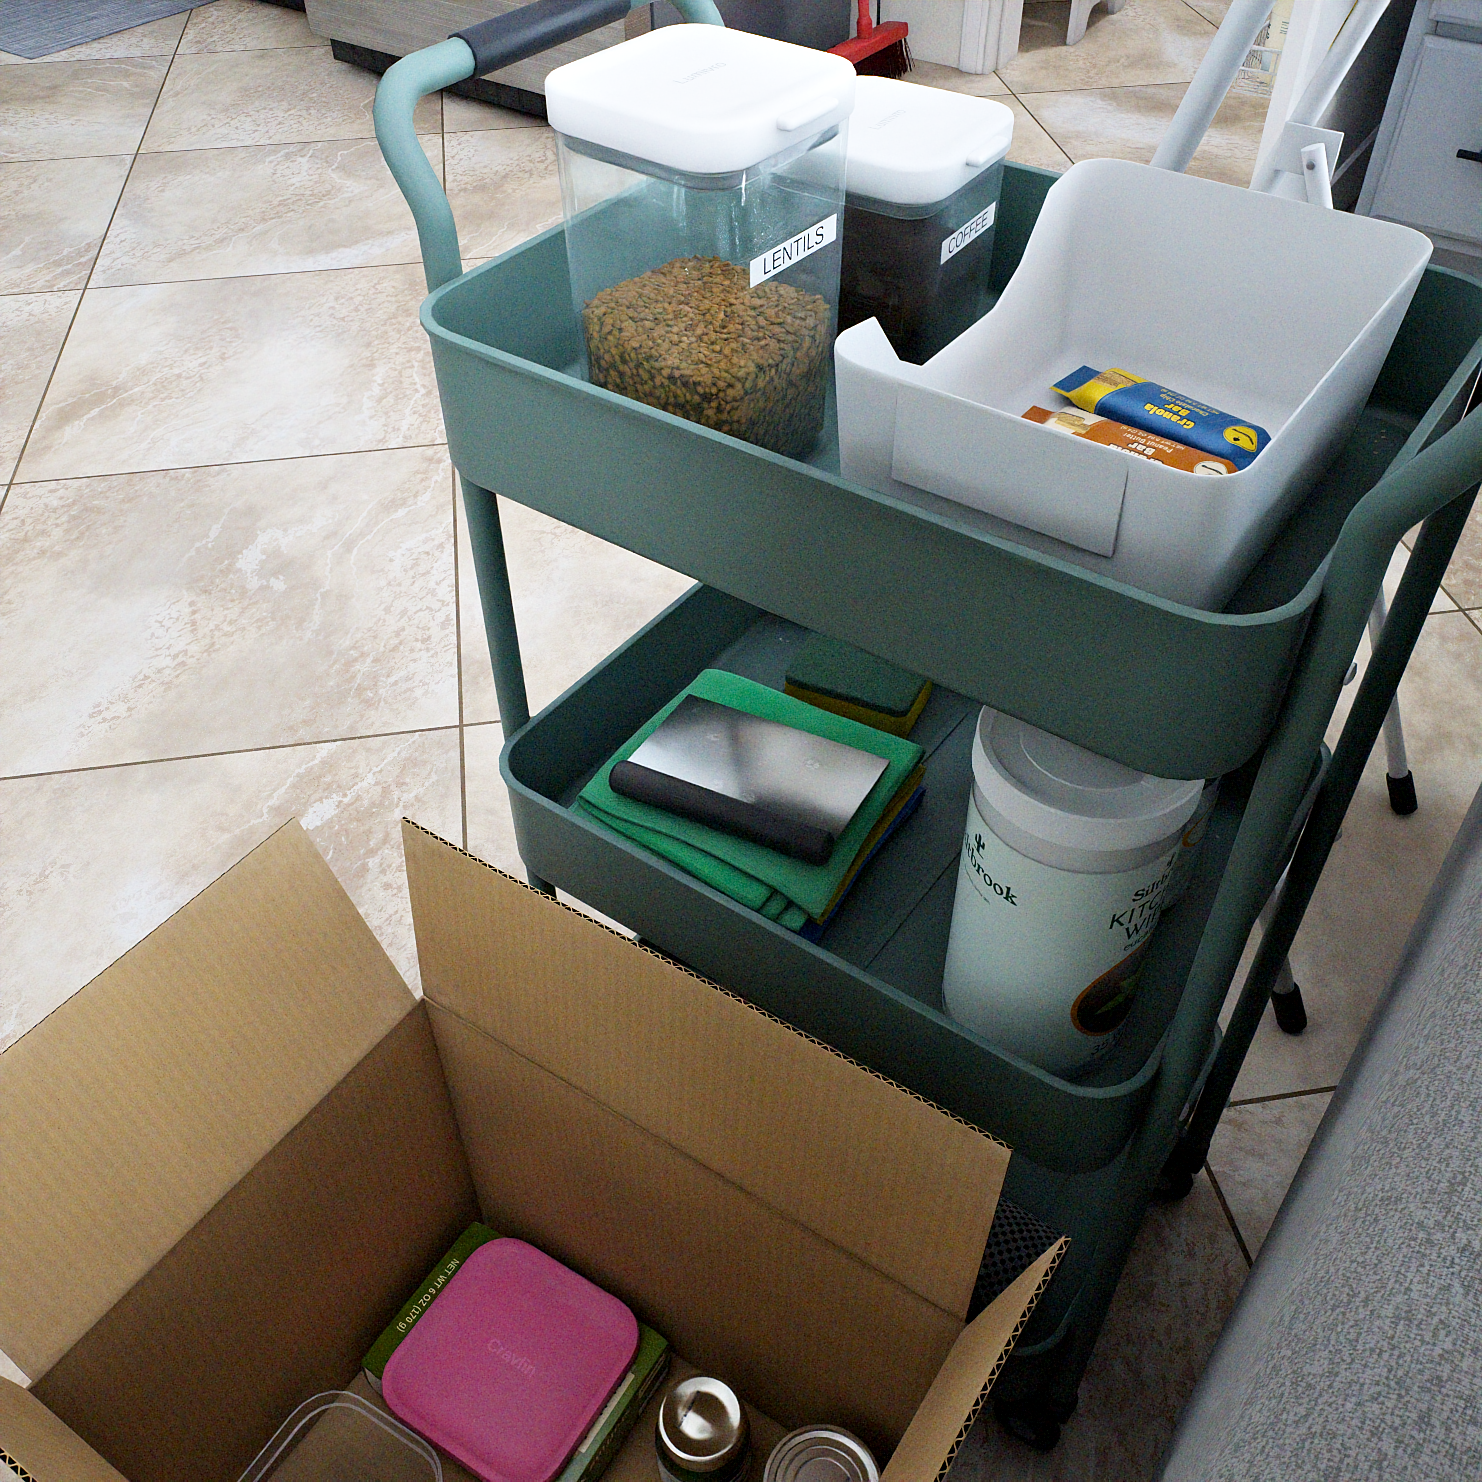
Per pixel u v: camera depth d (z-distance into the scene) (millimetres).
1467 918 393
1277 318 717
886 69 3057
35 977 1345
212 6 3545
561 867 890
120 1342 808
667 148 570
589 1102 889
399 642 1707
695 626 1025
